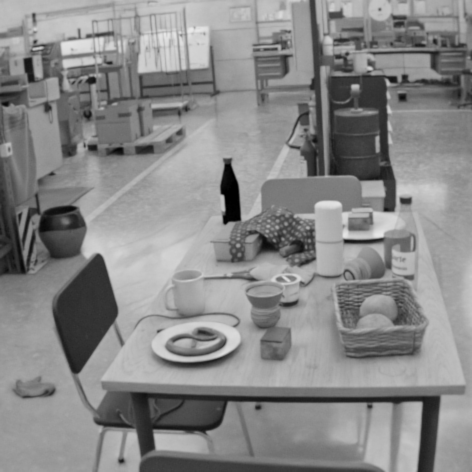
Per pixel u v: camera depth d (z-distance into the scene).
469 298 3.401
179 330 1.571
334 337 1.511
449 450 2.208
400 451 2.243
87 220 5.379
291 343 1.484
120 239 4.833
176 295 1.672
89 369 3.004
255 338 1.540
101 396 2.770
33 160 4.749
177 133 8.879
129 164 7.417
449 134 7.877
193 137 8.785
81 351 1.787
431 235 4.404
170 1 13.671
